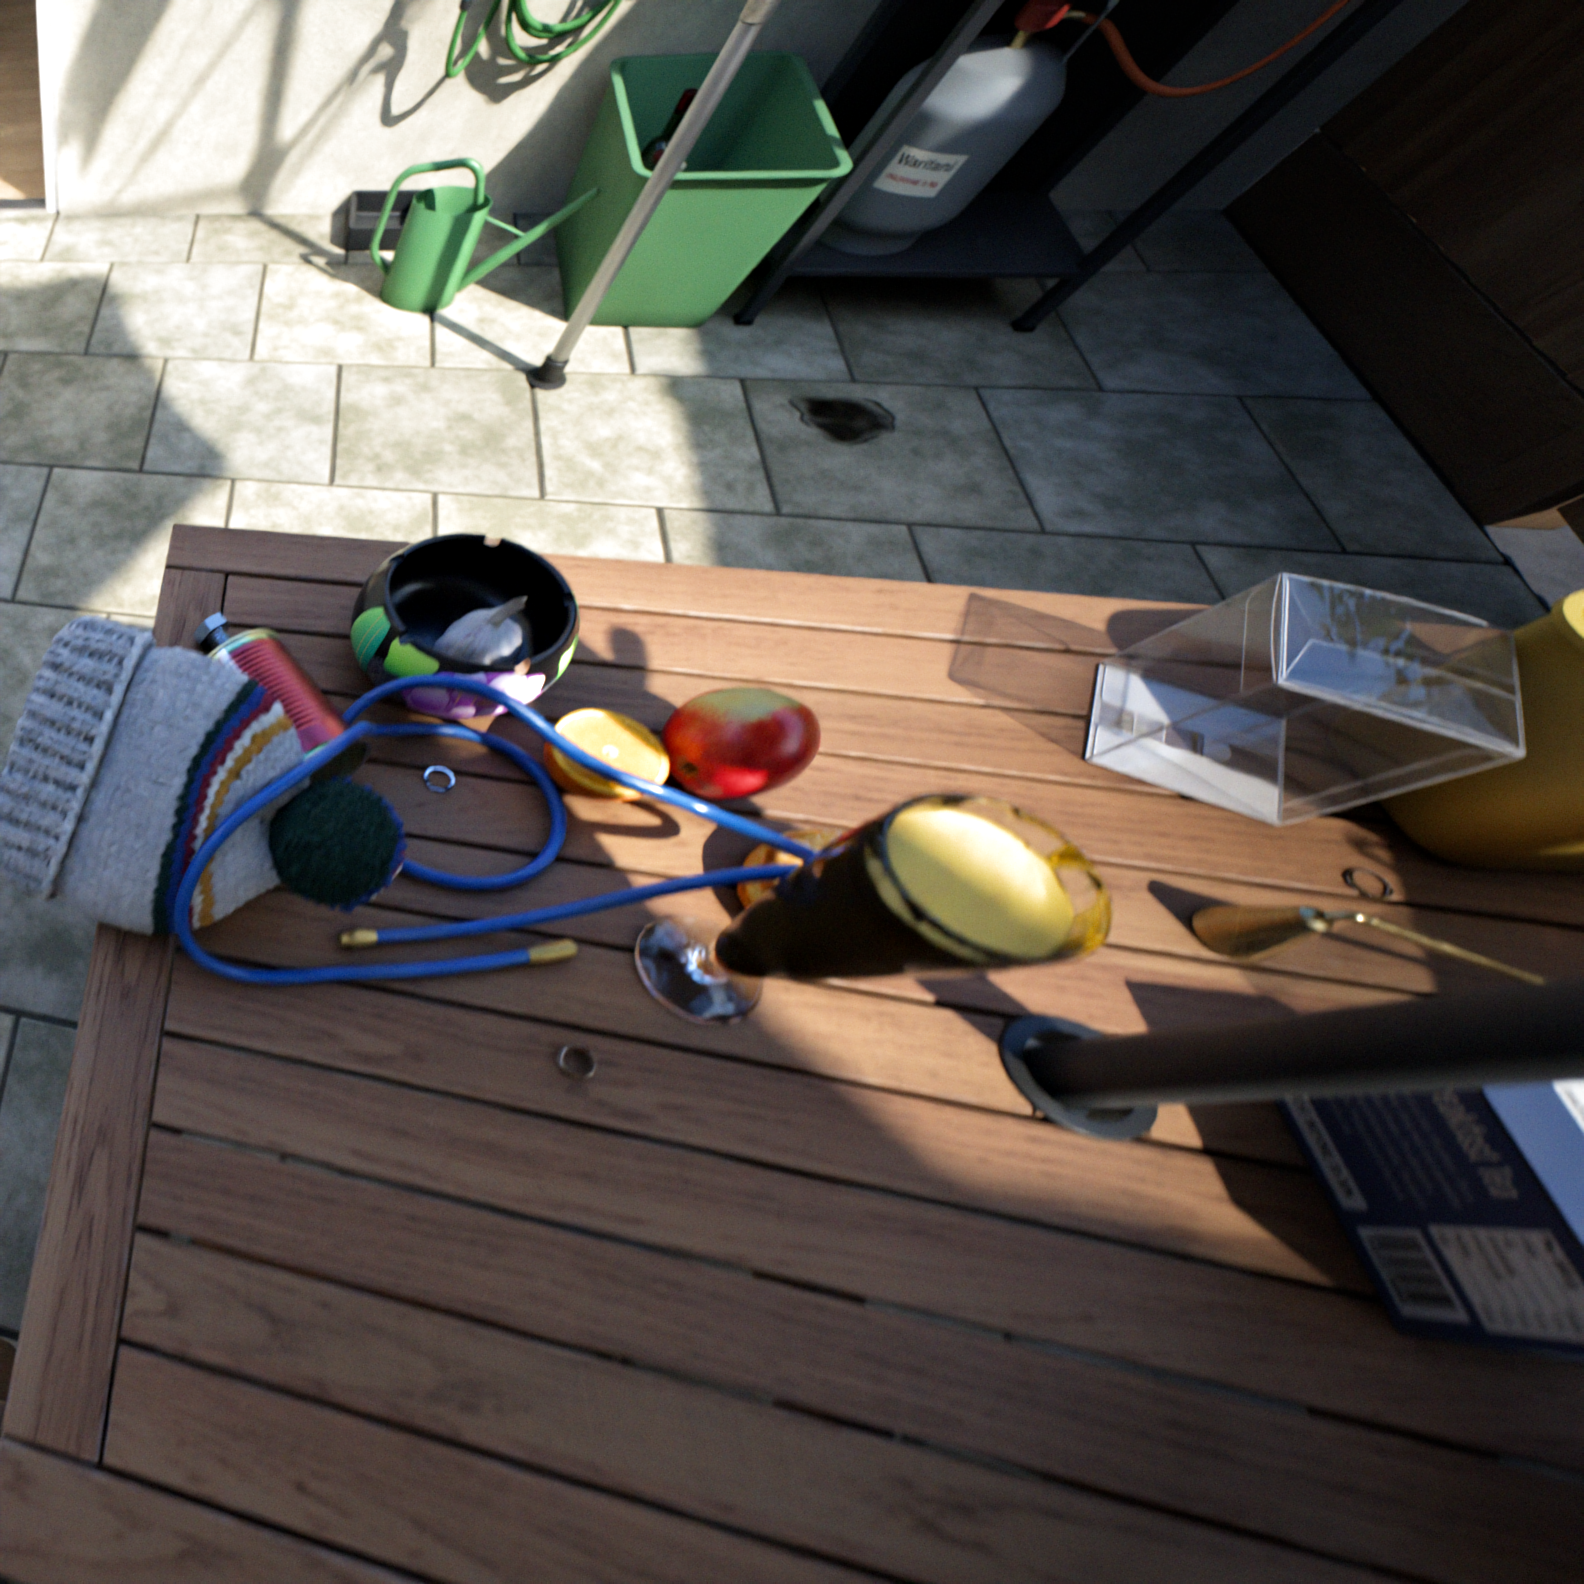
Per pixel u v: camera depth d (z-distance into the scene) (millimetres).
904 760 530
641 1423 389
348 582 656
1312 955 448
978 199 1689
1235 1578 342
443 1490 387
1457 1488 347
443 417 1750
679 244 1637
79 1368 427
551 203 2036
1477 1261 352
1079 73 1518
